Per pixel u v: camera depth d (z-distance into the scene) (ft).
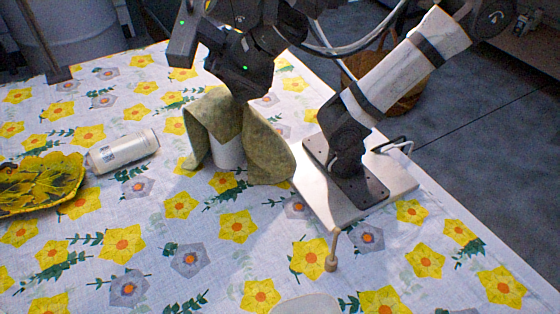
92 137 2.621
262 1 1.384
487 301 1.806
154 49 3.453
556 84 7.219
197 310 1.778
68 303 1.799
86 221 2.130
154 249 2.006
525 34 7.196
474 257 1.971
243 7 1.374
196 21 1.575
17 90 3.012
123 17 8.130
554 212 5.107
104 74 3.168
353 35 8.546
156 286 1.861
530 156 5.857
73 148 2.544
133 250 2.001
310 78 3.140
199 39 1.614
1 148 2.544
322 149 2.416
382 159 2.399
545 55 6.734
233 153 2.314
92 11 5.370
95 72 3.190
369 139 2.529
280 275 1.903
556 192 5.352
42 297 1.819
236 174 2.380
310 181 2.270
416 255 1.980
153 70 3.209
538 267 4.537
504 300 1.809
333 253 1.808
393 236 2.062
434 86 7.162
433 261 1.956
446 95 6.963
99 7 5.464
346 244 2.027
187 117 2.092
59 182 2.284
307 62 7.749
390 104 1.931
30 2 4.890
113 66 3.254
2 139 2.607
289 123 2.724
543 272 4.491
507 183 5.471
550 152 5.919
